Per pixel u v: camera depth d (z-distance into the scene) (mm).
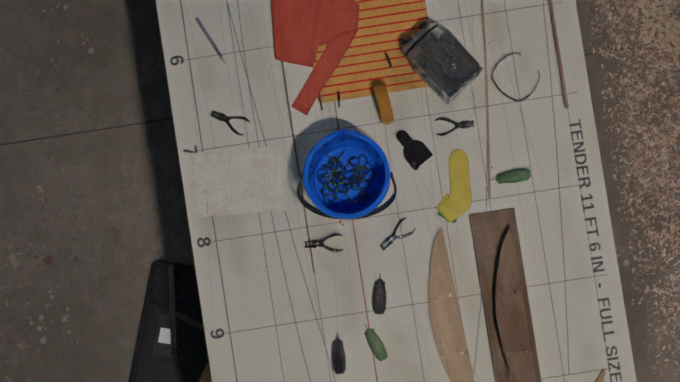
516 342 5891
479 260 5985
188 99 6037
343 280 6001
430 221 6011
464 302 5995
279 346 5990
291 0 6045
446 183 6017
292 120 6032
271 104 6035
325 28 6037
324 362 5987
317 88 6026
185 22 6052
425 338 5989
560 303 5993
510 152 6022
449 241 6007
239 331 5994
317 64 6031
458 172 6015
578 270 5999
